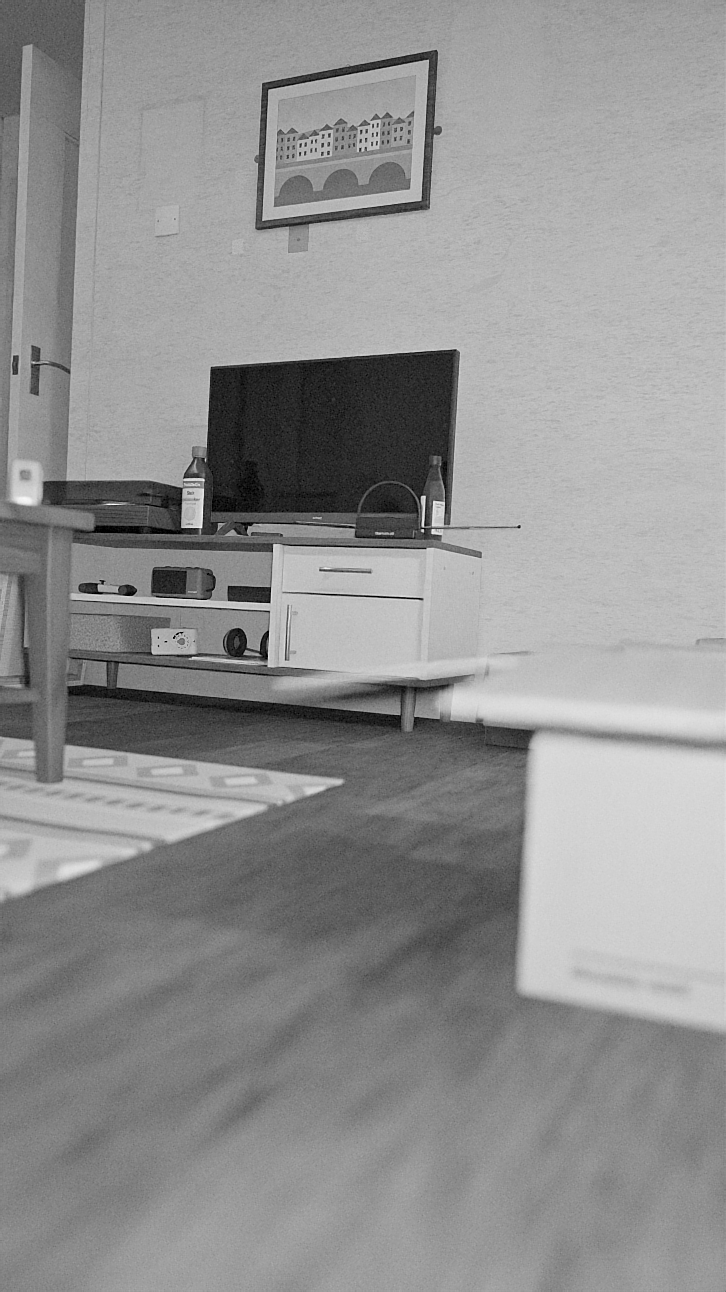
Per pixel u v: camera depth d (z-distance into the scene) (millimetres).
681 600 2447
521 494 2605
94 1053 625
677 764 719
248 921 899
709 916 714
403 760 1914
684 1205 494
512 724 2161
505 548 2625
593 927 744
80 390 3186
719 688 570
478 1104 585
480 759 1980
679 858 720
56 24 3649
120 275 3114
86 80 3154
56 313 3332
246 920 902
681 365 2437
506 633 2628
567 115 2539
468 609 2564
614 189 2494
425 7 2689
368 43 2758
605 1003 742
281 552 2480
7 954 786
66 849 1092
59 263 3335
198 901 951
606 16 2495
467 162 2649
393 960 818
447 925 917
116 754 1761
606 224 2504
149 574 3065
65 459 3417
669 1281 436
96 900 937
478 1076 621
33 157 3191
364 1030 680
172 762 1706
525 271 2590
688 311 2428
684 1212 488
